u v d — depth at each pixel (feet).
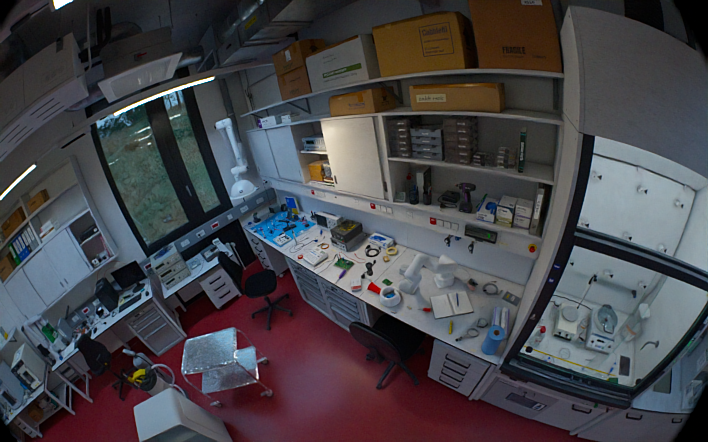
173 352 8.390
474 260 6.117
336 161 7.160
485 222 4.747
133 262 7.795
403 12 4.281
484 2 2.411
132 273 7.885
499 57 2.854
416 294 6.018
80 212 5.874
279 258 11.760
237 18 4.744
